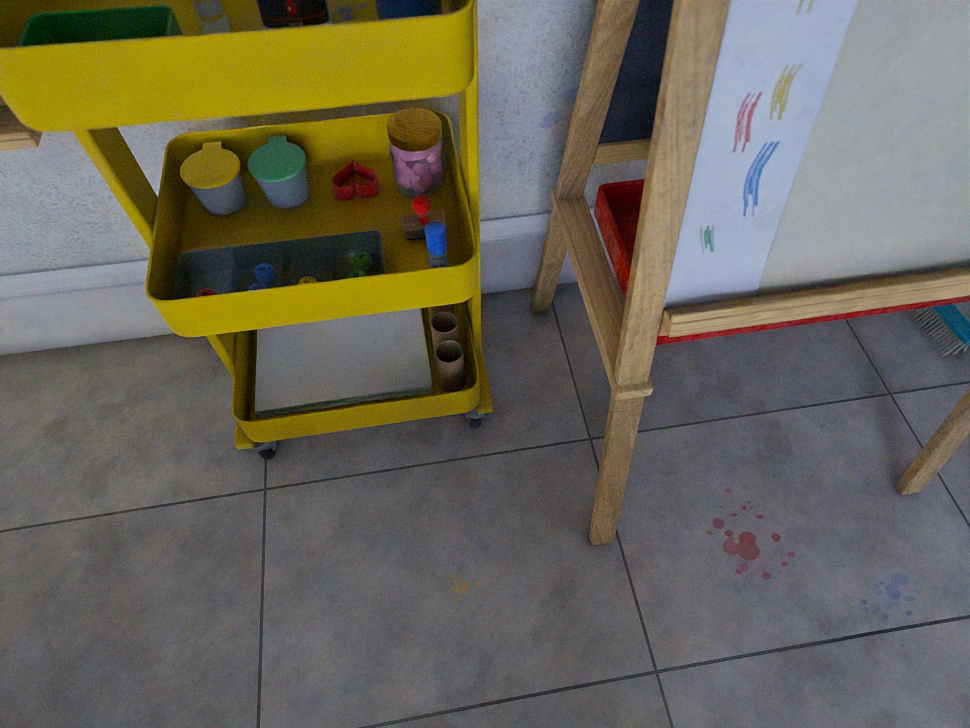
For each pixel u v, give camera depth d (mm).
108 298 1216
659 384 1269
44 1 630
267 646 1008
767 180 629
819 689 980
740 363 1297
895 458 1186
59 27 580
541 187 1193
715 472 1169
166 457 1181
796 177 631
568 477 1162
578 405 1243
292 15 606
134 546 1092
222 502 1134
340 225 917
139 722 953
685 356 1306
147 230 809
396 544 1095
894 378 1279
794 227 675
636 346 757
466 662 996
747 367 1292
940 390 1265
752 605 1044
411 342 1152
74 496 1140
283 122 993
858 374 1284
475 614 1034
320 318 821
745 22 518
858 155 625
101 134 718
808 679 987
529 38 947
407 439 1202
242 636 1016
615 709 963
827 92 573
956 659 1005
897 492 1150
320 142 959
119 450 1188
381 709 962
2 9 559
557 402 1246
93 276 1173
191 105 554
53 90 525
